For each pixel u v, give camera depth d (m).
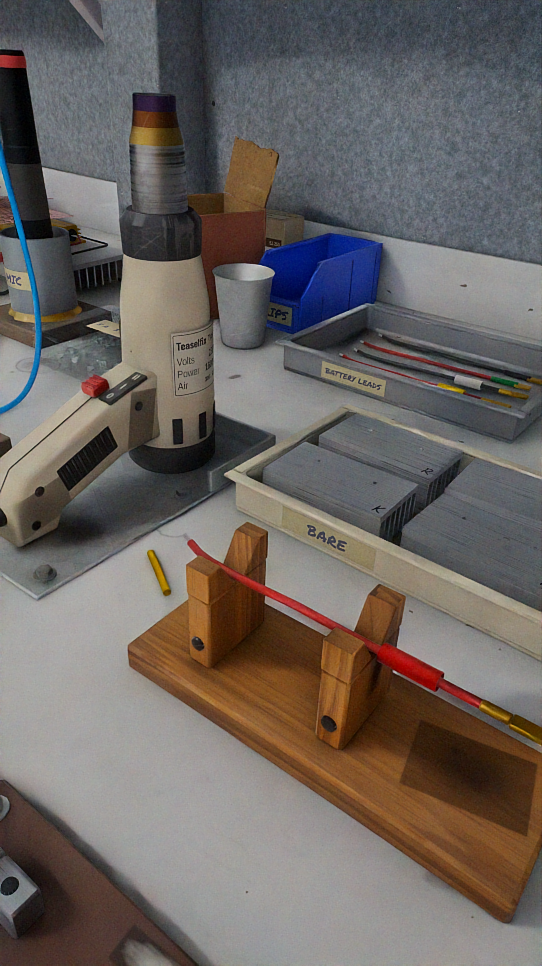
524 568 0.383
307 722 0.311
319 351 0.661
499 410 0.566
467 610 0.387
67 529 0.450
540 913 0.263
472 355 0.733
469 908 0.263
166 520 0.463
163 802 0.294
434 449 0.495
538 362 0.695
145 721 0.328
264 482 0.468
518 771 0.295
